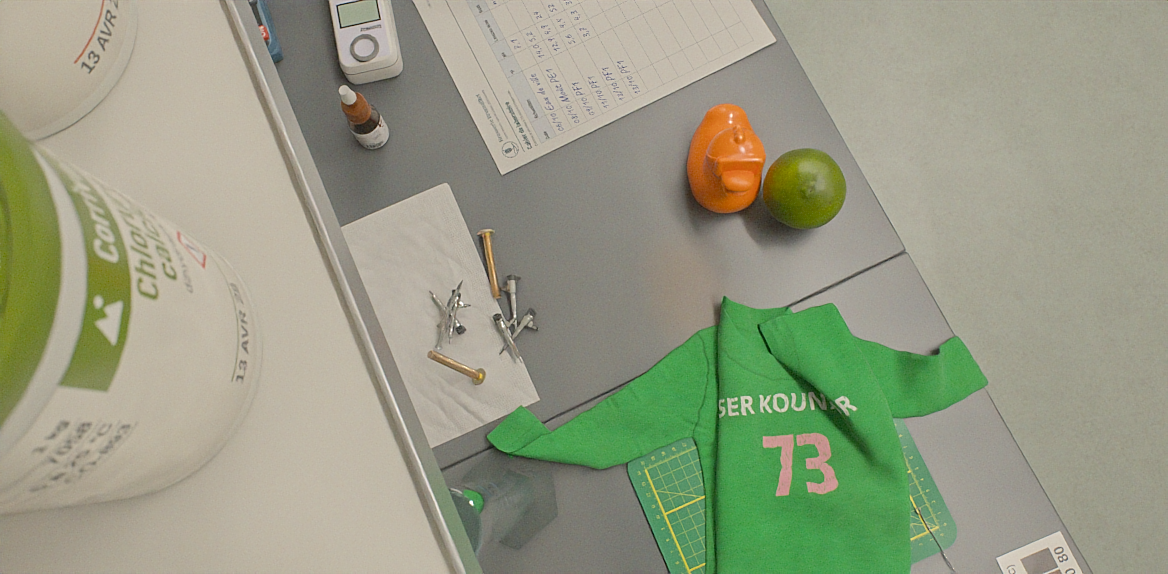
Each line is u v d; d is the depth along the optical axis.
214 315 0.244
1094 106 1.679
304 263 0.290
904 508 0.634
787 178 0.643
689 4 0.749
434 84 0.739
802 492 0.642
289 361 0.282
